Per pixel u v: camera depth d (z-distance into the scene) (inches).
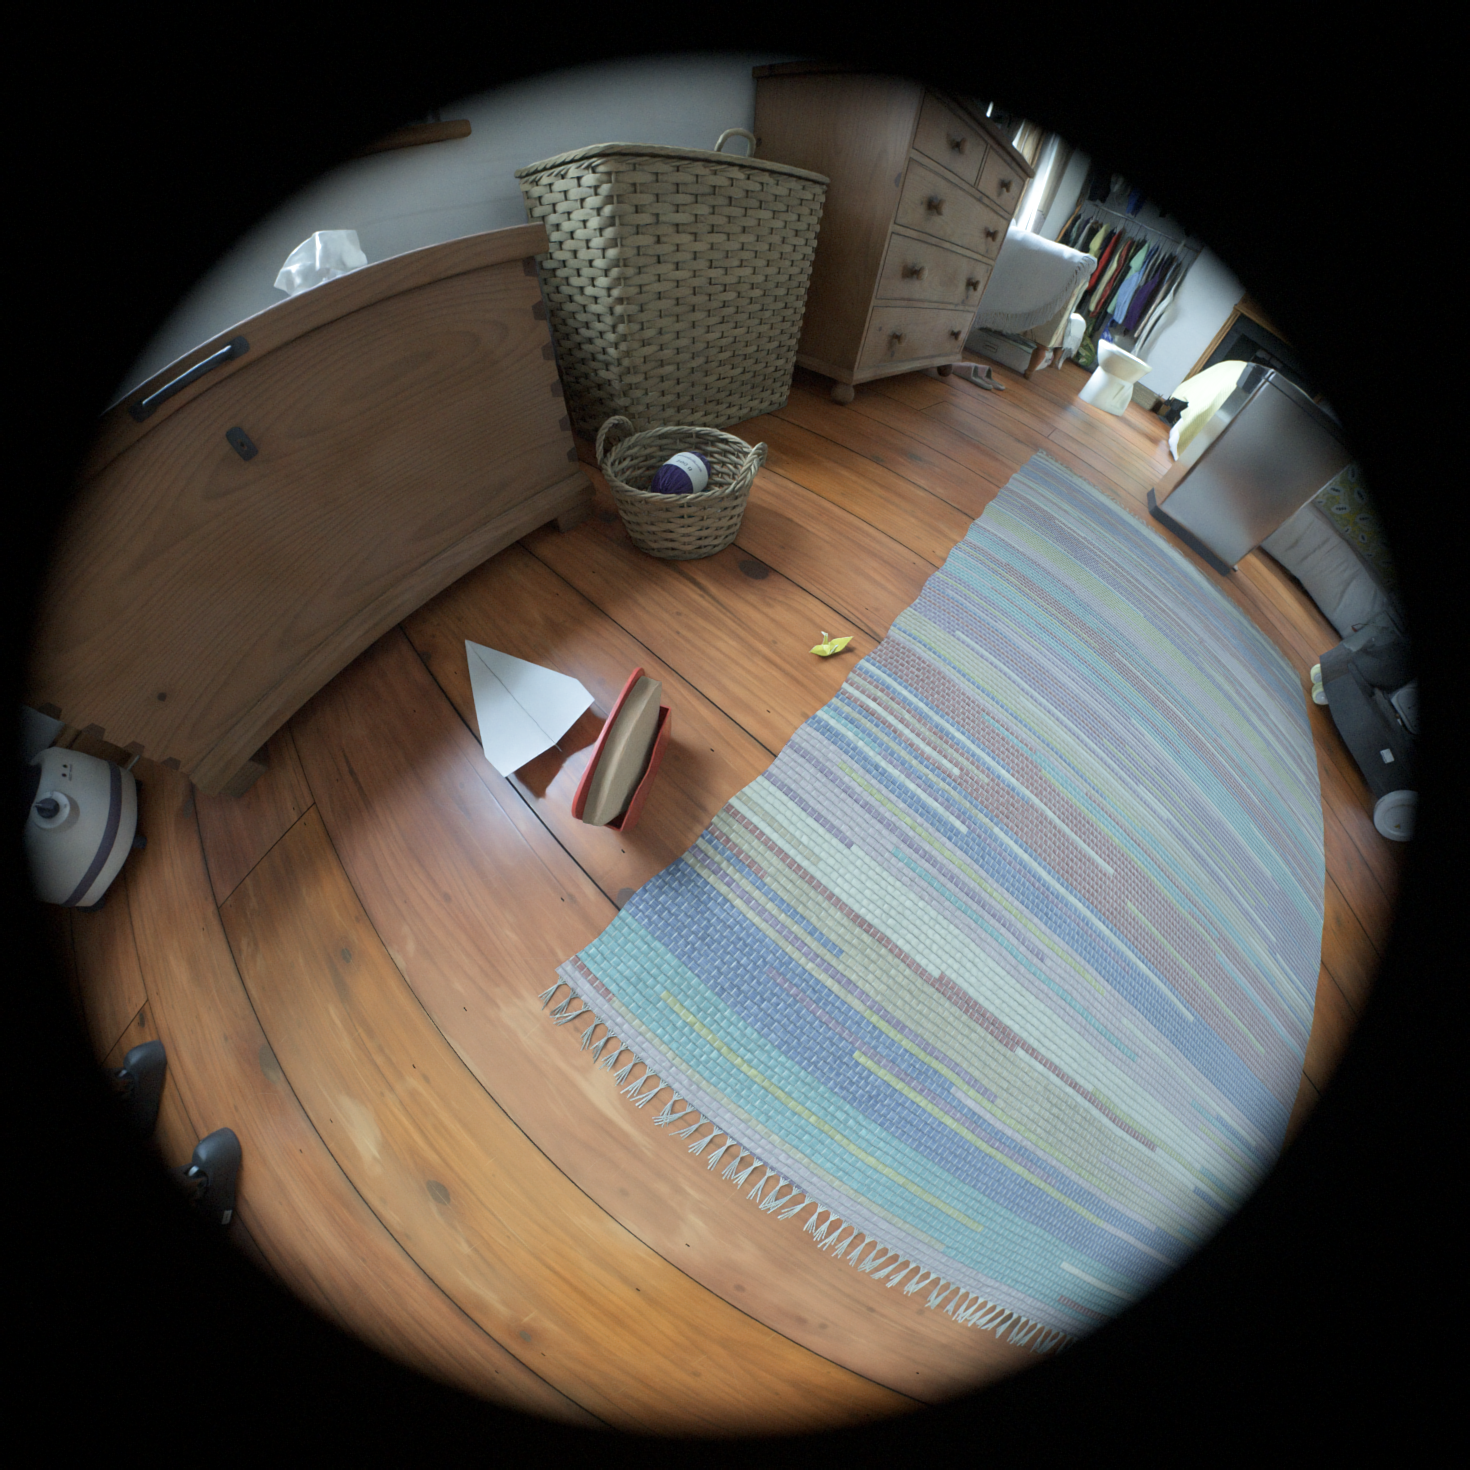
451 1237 10.05
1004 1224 10.66
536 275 12.89
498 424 18.20
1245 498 27.34
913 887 18.03
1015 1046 14.68
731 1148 13.19
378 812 18.52
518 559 26.46
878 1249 10.70
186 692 12.55
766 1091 14.20
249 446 9.50
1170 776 21.08
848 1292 9.80
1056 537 31.65
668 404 28.95
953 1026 15.26
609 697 21.90
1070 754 21.40
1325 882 17.28
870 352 34.73
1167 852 18.74
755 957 16.65
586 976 16.03
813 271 28.52
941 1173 12.22
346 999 14.39
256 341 6.92
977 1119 13.27
